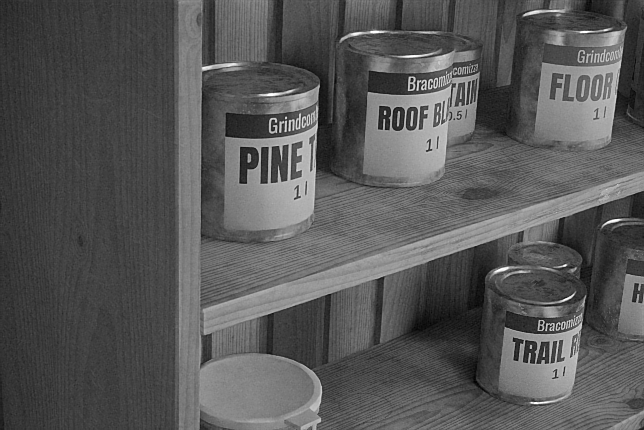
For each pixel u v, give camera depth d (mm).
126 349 945
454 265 1554
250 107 968
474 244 1076
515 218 1103
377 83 1111
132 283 916
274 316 1371
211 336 1318
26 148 1006
